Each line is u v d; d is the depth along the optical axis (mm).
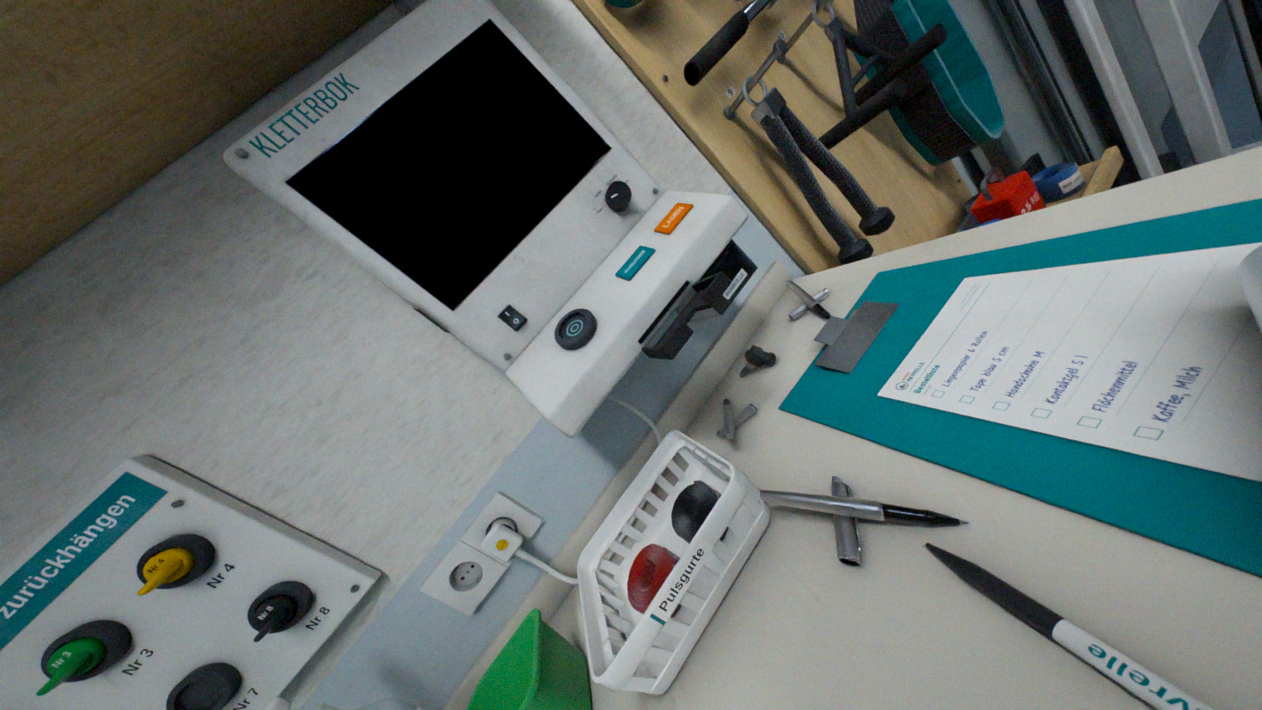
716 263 372
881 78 501
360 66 301
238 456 332
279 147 283
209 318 324
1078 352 184
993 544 162
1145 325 170
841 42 449
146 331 310
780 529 255
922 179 632
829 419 287
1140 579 125
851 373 303
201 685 306
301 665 334
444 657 393
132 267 307
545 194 354
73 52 229
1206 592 114
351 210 299
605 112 451
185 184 318
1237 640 105
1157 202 206
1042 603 139
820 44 547
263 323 337
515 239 344
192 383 321
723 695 208
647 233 369
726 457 364
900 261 360
